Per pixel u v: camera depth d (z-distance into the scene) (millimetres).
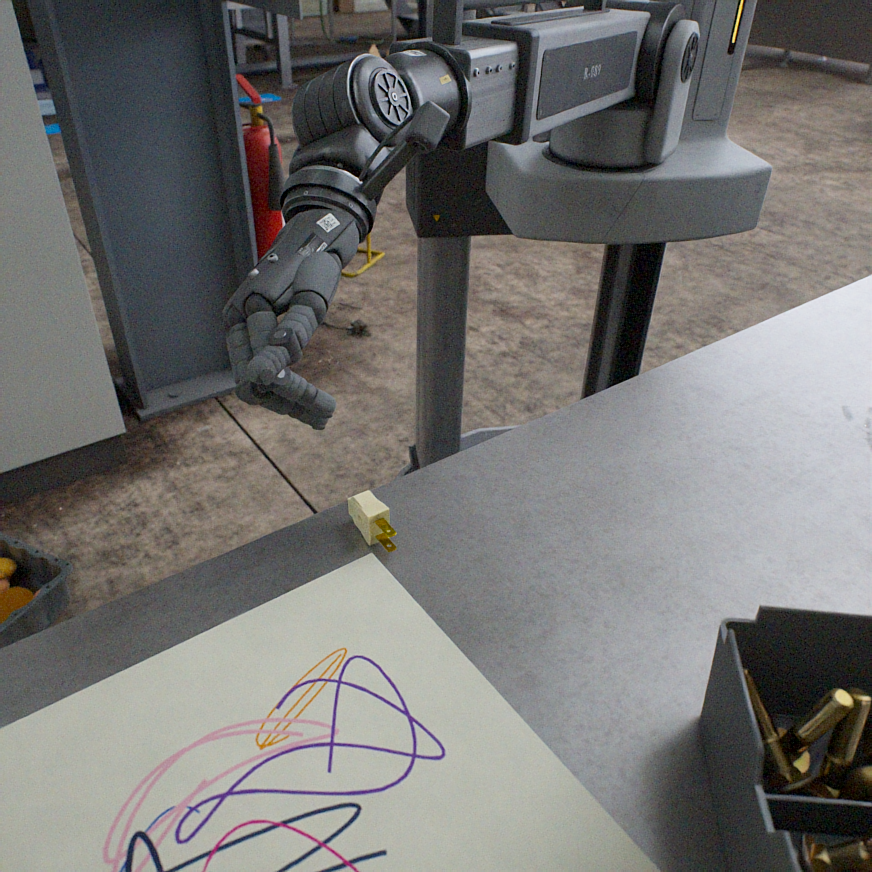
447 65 593
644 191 959
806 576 467
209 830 335
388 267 3033
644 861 328
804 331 730
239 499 1878
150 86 1837
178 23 1805
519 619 436
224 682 398
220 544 1750
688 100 1057
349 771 359
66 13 1664
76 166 1834
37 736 371
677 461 560
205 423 2139
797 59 7105
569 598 450
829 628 350
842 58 6371
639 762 366
